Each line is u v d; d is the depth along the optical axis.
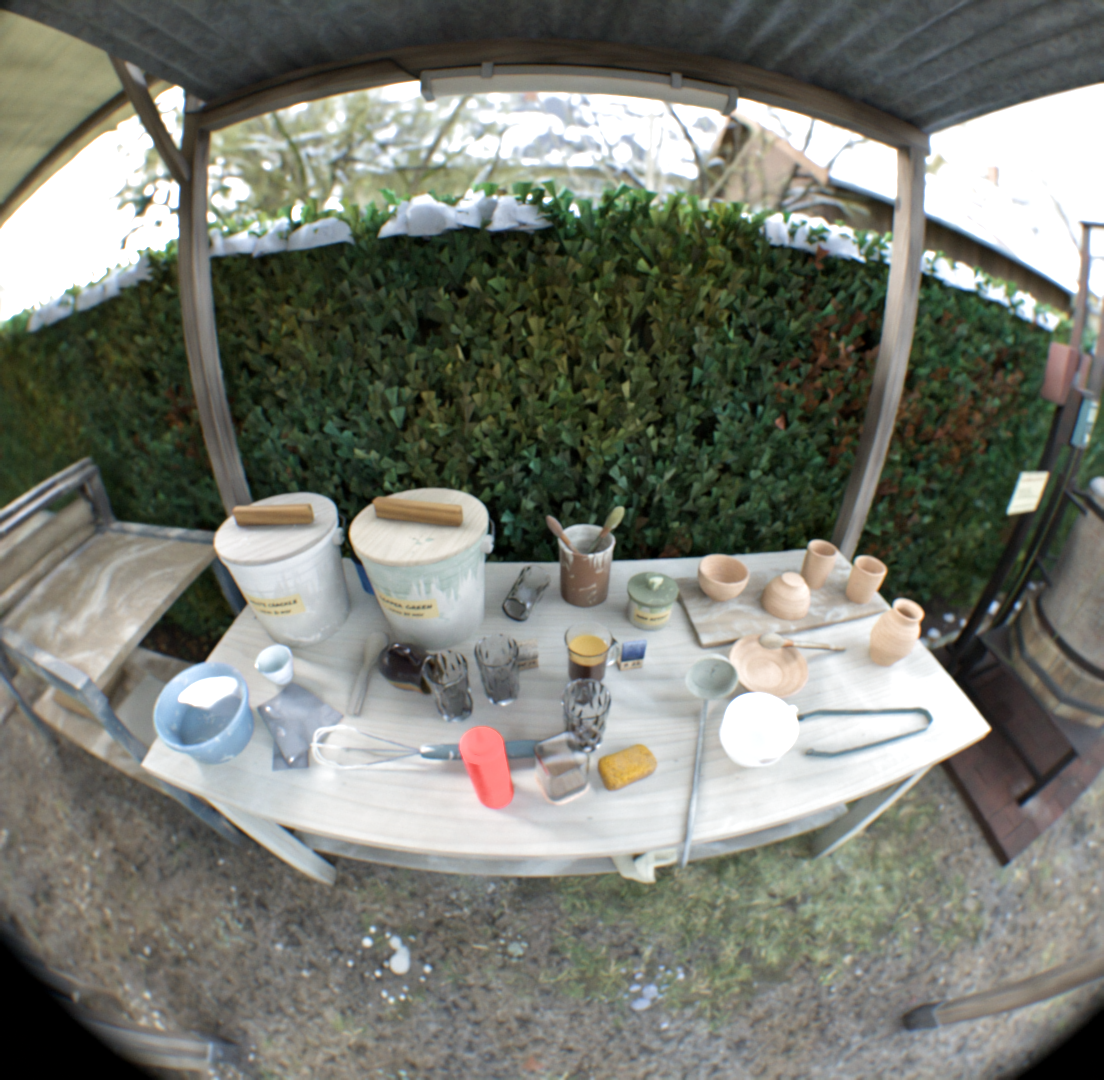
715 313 1.042
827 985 0.433
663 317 1.026
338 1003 0.369
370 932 0.601
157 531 0.891
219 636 1.378
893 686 0.653
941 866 0.650
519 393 1.111
